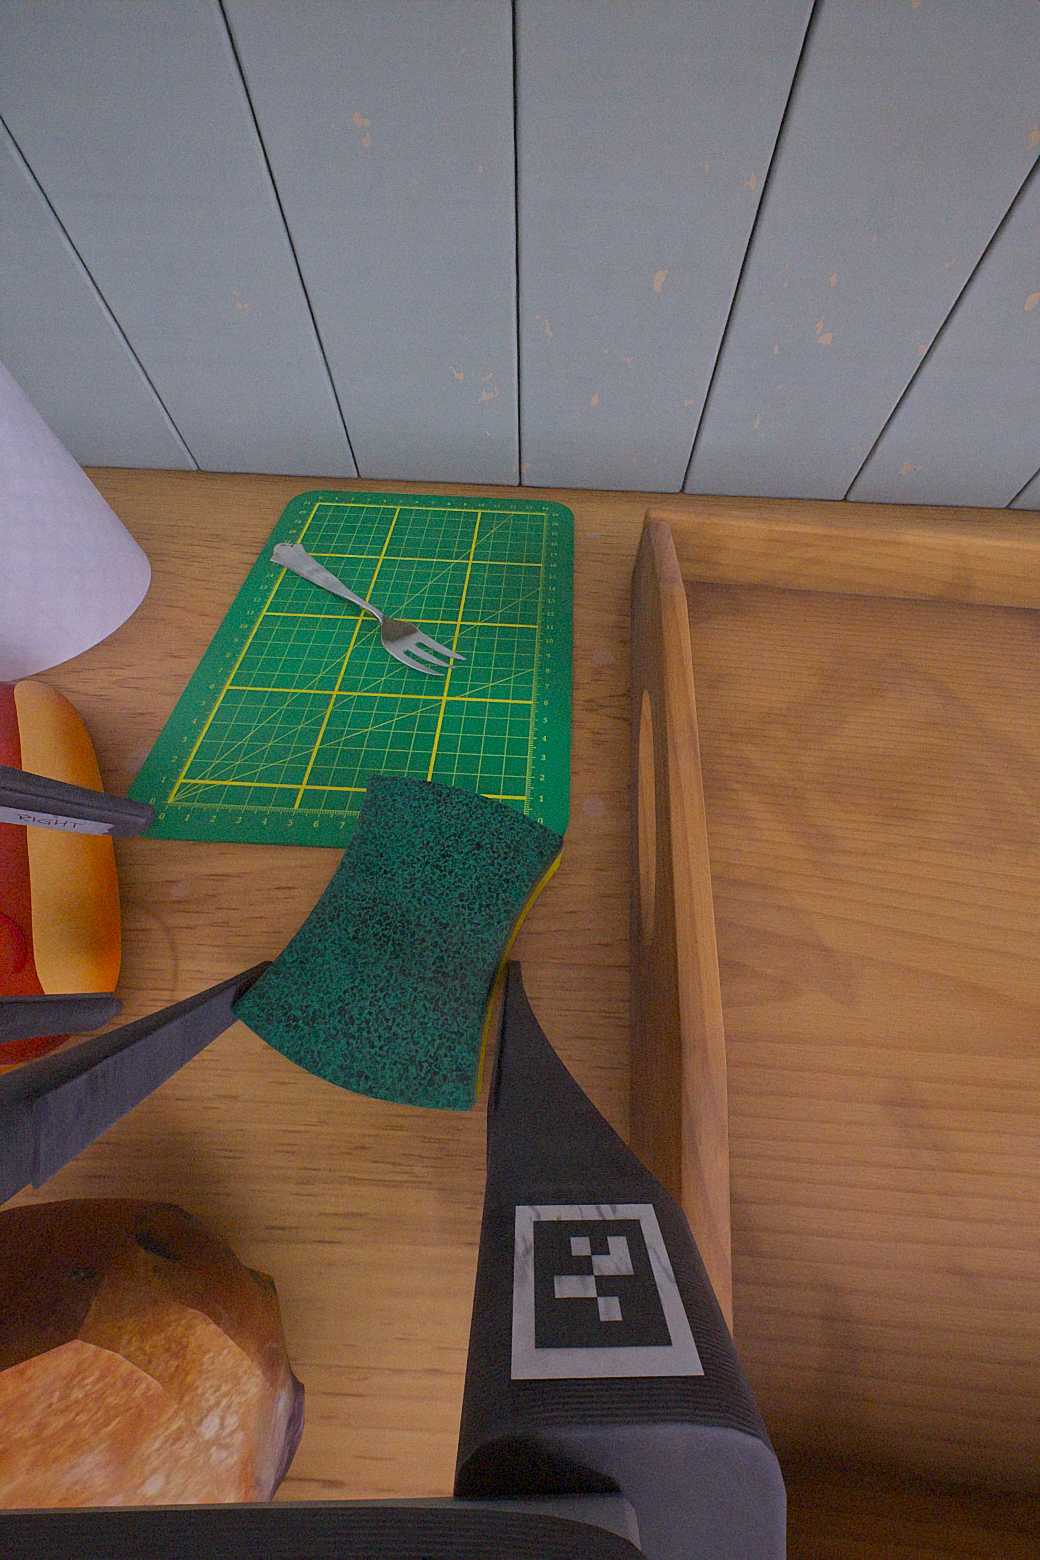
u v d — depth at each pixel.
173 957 0.156
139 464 0.300
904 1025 0.142
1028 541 0.213
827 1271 0.115
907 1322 0.110
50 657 0.215
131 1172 0.128
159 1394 0.073
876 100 0.175
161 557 0.260
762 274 0.215
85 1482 0.068
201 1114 0.135
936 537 0.215
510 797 0.186
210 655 0.220
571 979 0.155
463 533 0.272
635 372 0.248
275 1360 0.088
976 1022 0.143
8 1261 0.076
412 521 0.276
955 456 0.274
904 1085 0.134
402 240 0.211
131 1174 0.128
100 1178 0.127
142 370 0.259
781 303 0.223
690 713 0.142
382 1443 0.106
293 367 0.253
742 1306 0.111
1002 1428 0.103
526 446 0.280
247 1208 0.125
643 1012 0.131
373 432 0.278
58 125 0.188
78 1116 0.083
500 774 0.191
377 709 0.206
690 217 0.201
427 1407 0.108
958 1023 0.143
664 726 0.141
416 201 0.201
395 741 0.198
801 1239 0.117
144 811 0.097
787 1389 0.105
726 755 0.190
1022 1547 0.086
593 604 0.247
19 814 0.085
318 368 0.252
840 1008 0.144
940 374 0.243
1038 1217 0.120
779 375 0.246
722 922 0.156
